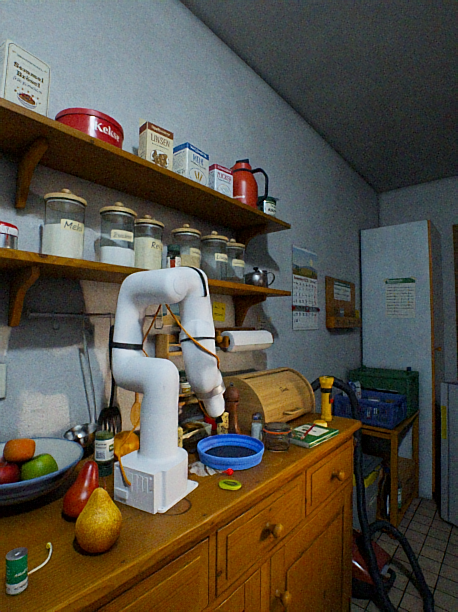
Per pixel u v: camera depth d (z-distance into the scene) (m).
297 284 1.842
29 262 0.649
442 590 1.425
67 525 0.564
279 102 1.779
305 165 1.982
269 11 1.277
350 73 1.604
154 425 0.667
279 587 0.818
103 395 0.958
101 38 0.981
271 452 0.918
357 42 1.416
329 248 2.201
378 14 1.275
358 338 2.565
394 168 2.604
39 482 0.574
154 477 0.610
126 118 1.044
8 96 0.666
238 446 0.950
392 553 1.682
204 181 1.100
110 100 1.002
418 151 2.330
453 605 1.341
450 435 1.949
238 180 1.265
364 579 1.348
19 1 0.805
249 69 1.574
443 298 2.715
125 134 1.040
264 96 1.667
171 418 0.682
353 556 1.407
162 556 0.518
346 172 2.501
